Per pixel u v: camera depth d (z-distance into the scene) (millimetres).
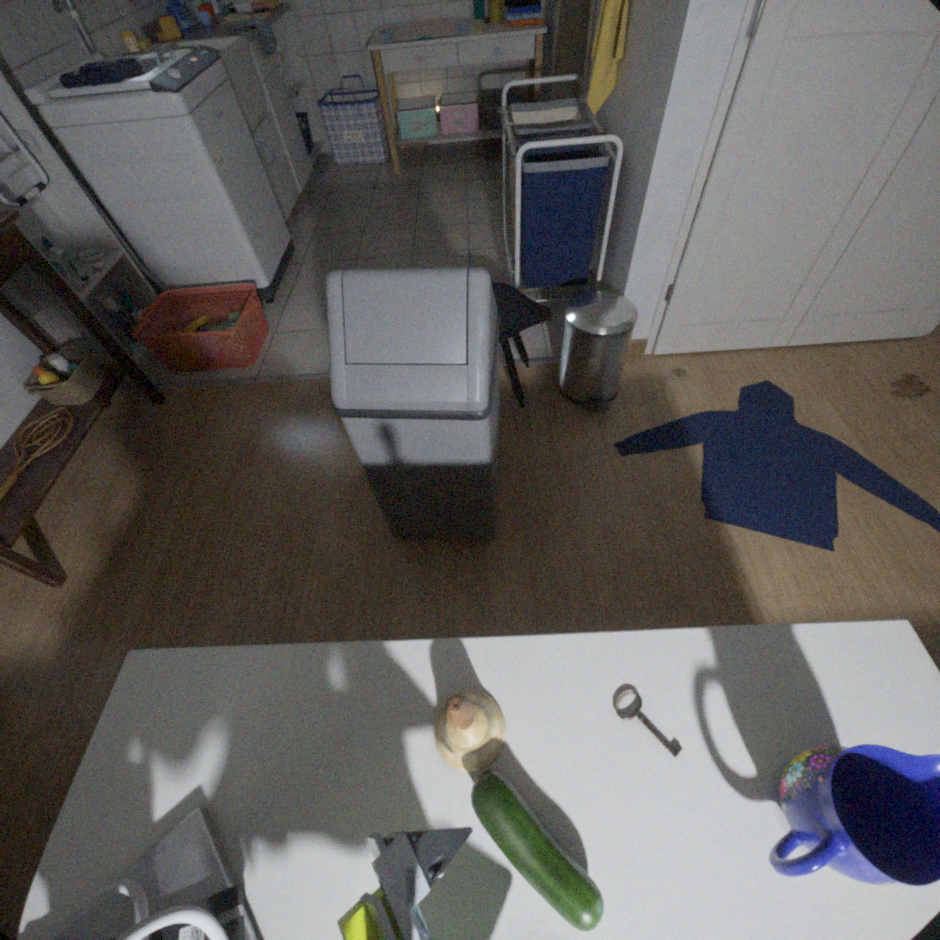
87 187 2052
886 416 1663
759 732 494
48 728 1235
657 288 1712
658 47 1291
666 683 530
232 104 2082
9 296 1691
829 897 414
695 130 1307
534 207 1682
